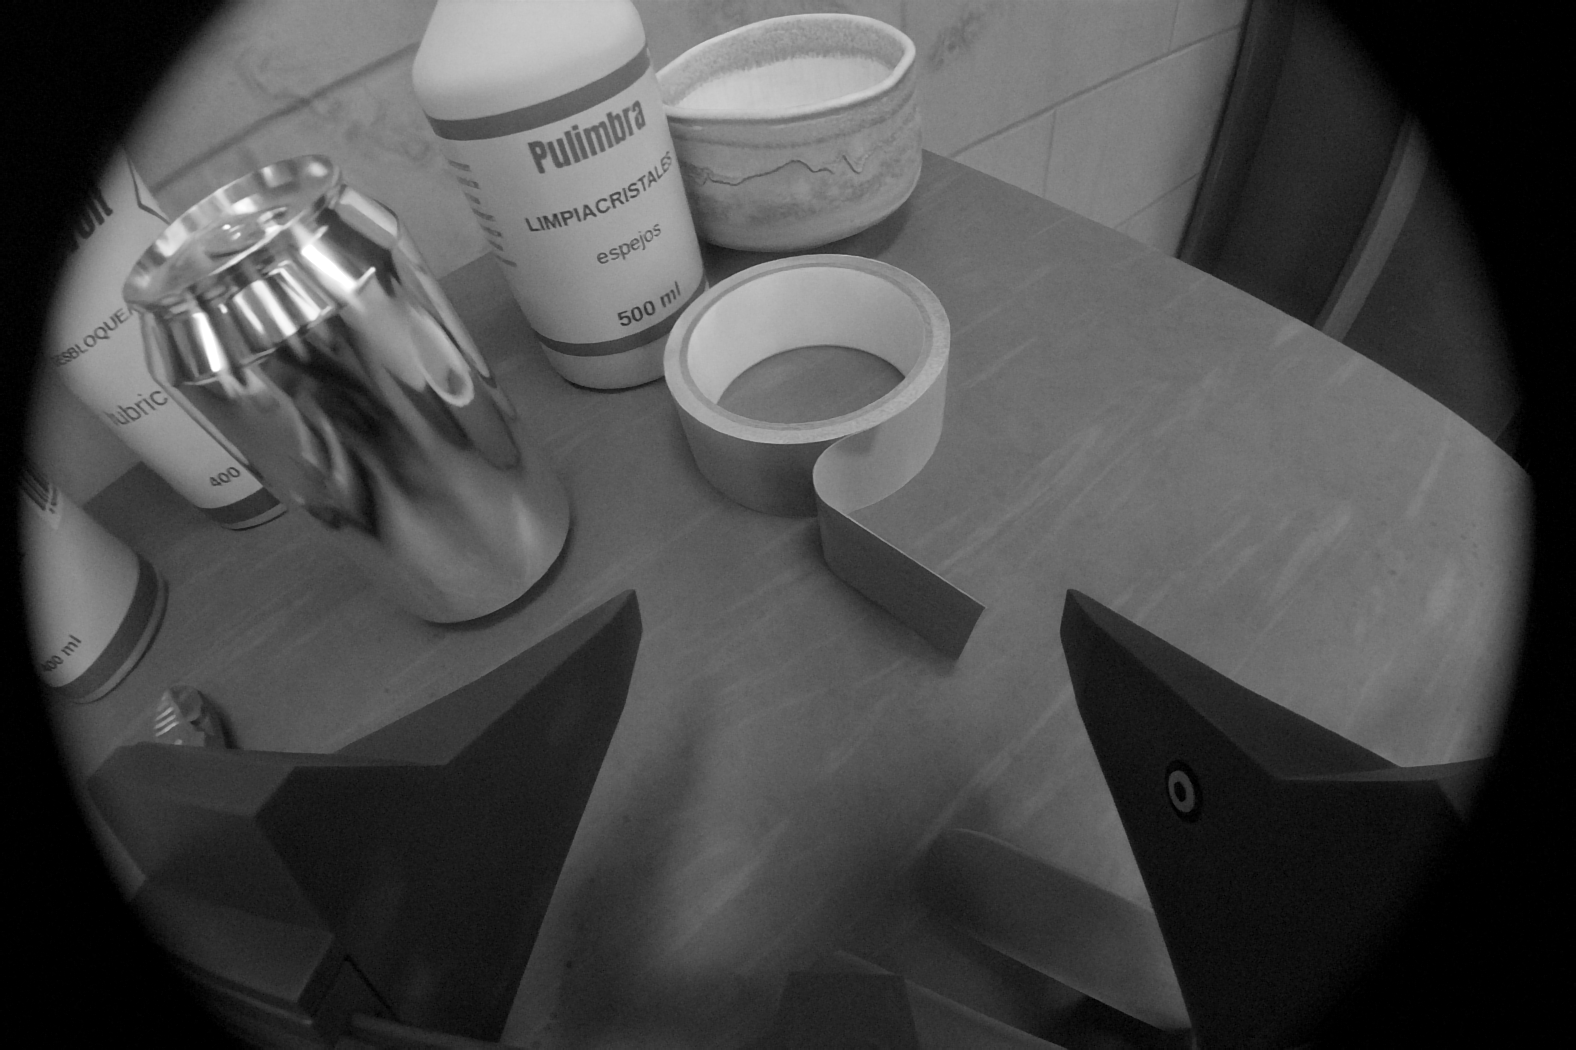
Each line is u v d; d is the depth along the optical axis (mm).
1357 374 216
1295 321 236
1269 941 64
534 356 284
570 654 101
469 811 79
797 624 191
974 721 168
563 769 100
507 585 194
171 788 51
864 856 153
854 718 173
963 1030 110
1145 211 799
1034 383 234
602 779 172
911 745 166
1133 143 686
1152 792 89
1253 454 203
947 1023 111
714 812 163
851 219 262
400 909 67
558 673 98
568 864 160
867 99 230
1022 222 294
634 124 193
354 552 166
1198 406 218
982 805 156
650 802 167
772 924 147
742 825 161
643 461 238
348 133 278
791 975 53
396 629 209
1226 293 249
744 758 170
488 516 176
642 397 258
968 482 212
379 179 299
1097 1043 123
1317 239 844
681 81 286
